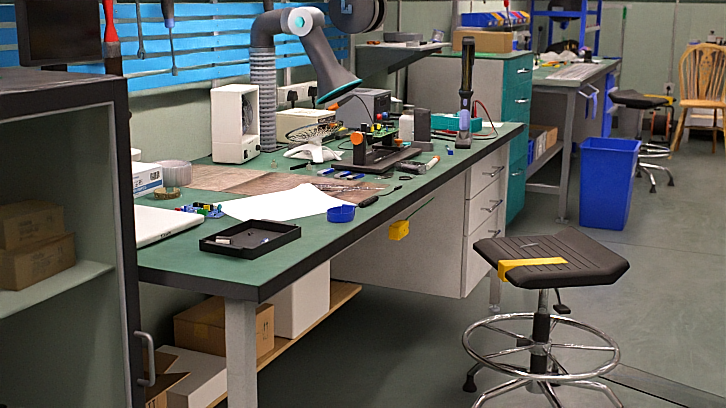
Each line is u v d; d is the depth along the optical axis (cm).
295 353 288.6
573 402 256.7
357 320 318.7
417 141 254.3
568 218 470.5
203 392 208.2
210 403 212.0
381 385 266.0
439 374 274.4
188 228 167.9
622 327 315.9
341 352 290.0
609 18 780.0
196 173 218.1
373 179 214.9
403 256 293.5
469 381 262.4
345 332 307.2
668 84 768.8
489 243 243.3
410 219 289.2
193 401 204.4
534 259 228.0
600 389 241.7
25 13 149.6
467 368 279.1
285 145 260.9
